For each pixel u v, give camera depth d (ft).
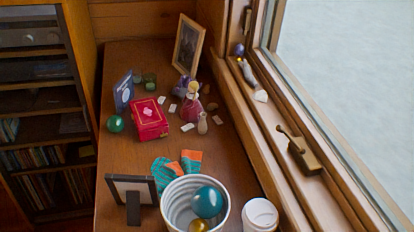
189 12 5.450
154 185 2.527
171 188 2.659
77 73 3.977
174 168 3.133
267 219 2.402
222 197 2.659
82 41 4.122
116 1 5.065
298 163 2.497
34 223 5.859
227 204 2.544
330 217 2.143
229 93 3.700
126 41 5.414
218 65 3.847
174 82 4.495
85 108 4.343
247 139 3.219
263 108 3.053
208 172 3.236
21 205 5.322
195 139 3.606
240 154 3.452
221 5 3.611
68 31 3.617
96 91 4.891
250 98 3.185
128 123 3.773
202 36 4.081
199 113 3.810
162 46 5.325
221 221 2.628
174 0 5.269
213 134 3.684
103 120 3.797
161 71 4.709
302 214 2.250
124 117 3.856
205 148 3.501
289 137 2.479
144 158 3.350
